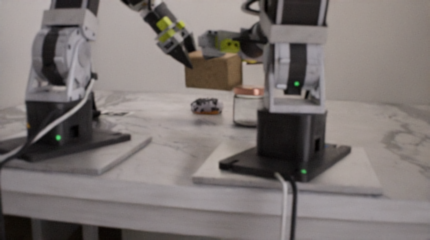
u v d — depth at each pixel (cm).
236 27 158.2
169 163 75.6
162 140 91.7
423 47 149.0
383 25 150.1
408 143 93.4
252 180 64.3
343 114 127.7
